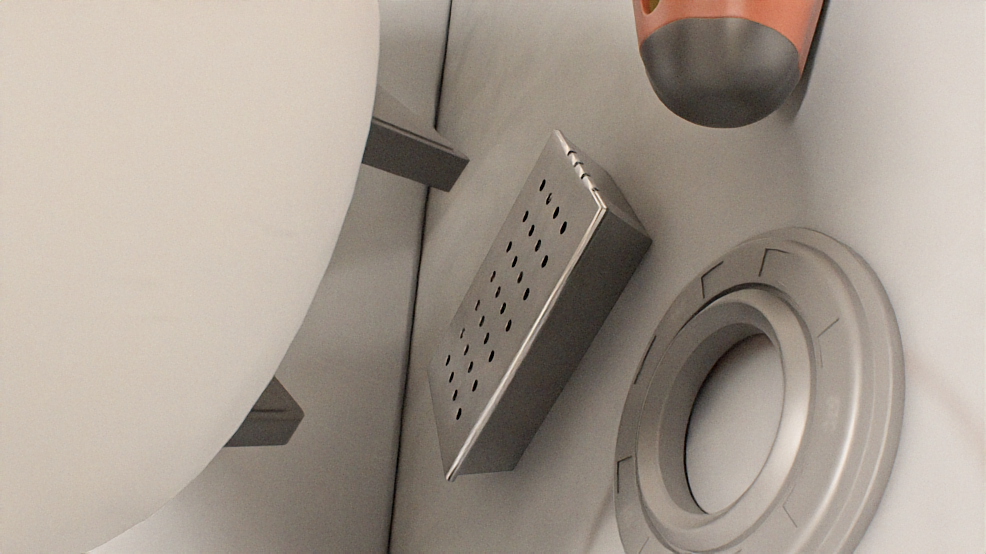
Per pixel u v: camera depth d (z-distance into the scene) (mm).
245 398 71
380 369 214
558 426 141
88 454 60
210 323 61
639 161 145
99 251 52
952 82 87
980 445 71
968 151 82
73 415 56
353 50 66
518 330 137
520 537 140
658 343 114
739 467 99
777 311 92
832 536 79
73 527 66
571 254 129
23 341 50
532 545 136
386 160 88
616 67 166
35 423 55
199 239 57
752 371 103
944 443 75
